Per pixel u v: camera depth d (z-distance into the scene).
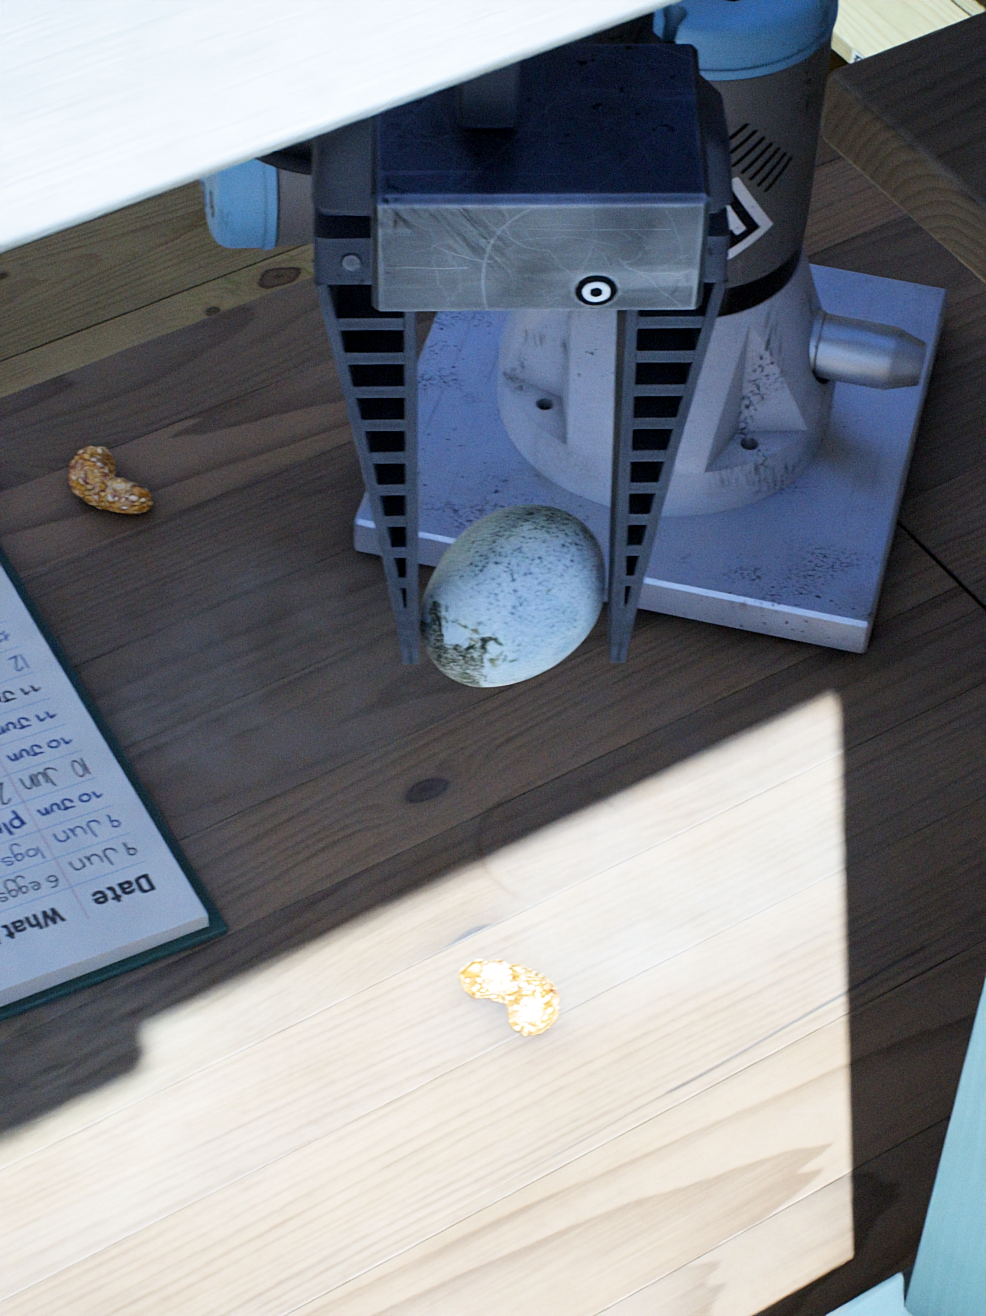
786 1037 1.046
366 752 1.124
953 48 0.816
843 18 2.674
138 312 2.623
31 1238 0.984
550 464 1.188
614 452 0.772
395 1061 1.034
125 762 1.112
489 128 0.626
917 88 0.804
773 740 1.134
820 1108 1.028
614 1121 1.021
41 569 1.179
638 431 0.763
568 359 1.167
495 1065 1.035
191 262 2.668
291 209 1.067
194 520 1.198
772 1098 1.030
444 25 0.277
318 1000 1.050
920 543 1.206
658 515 0.769
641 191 0.616
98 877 1.068
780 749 1.132
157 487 1.210
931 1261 0.837
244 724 1.130
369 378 0.745
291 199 1.063
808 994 1.059
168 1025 1.041
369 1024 1.044
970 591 1.189
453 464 1.197
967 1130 0.791
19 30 0.251
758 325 1.147
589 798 1.113
